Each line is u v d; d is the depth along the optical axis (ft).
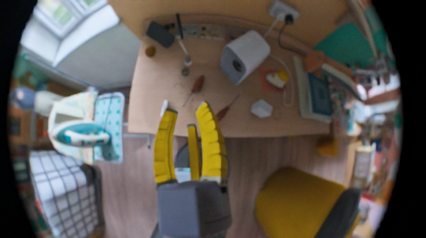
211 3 1.267
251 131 1.519
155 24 1.323
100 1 1.072
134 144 4.206
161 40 1.448
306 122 1.578
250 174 4.302
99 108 1.432
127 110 4.304
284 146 4.458
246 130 1.517
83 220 2.019
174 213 0.210
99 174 3.795
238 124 1.519
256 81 1.584
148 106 1.489
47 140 2.122
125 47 2.036
